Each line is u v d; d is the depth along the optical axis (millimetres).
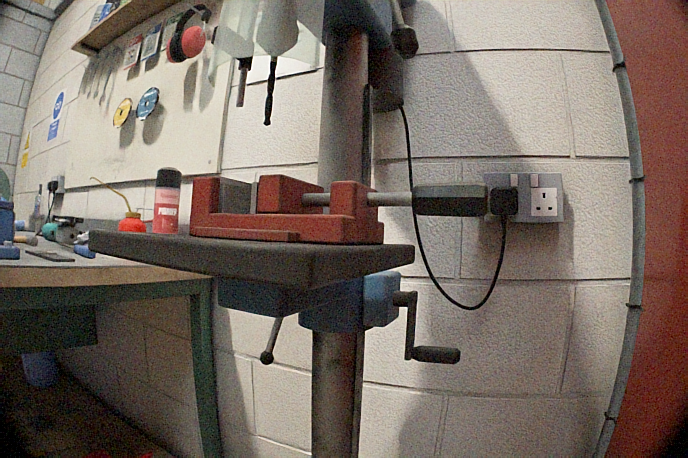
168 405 910
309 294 355
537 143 597
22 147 1774
